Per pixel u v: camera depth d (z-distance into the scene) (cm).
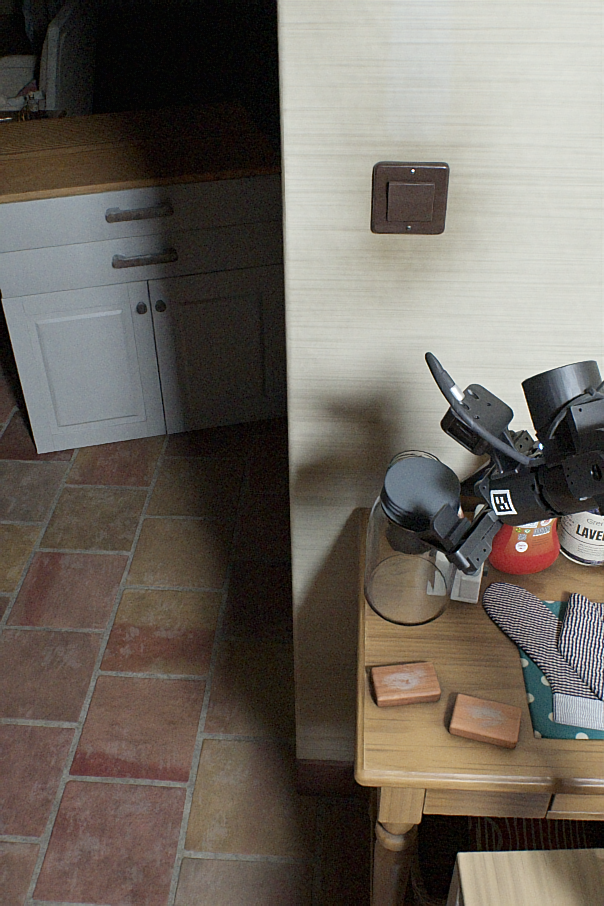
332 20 87.7
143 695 190.9
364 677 100.4
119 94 486.0
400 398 114.9
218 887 157.0
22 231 219.6
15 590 216.4
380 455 120.8
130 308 239.7
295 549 132.7
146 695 190.9
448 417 73.9
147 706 188.6
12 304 230.2
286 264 104.7
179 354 251.8
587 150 93.9
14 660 198.9
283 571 220.3
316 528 129.8
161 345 248.0
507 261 102.3
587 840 137.4
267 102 536.4
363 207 99.6
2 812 169.1
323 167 97.1
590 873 85.6
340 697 153.6
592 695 96.9
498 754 92.1
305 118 93.9
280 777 174.7
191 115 261.8
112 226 224.5
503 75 89.8
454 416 73.2
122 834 165.4
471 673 100.6
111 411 256.9
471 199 98.1
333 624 142.2
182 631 205.2
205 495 243.9
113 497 243.9
